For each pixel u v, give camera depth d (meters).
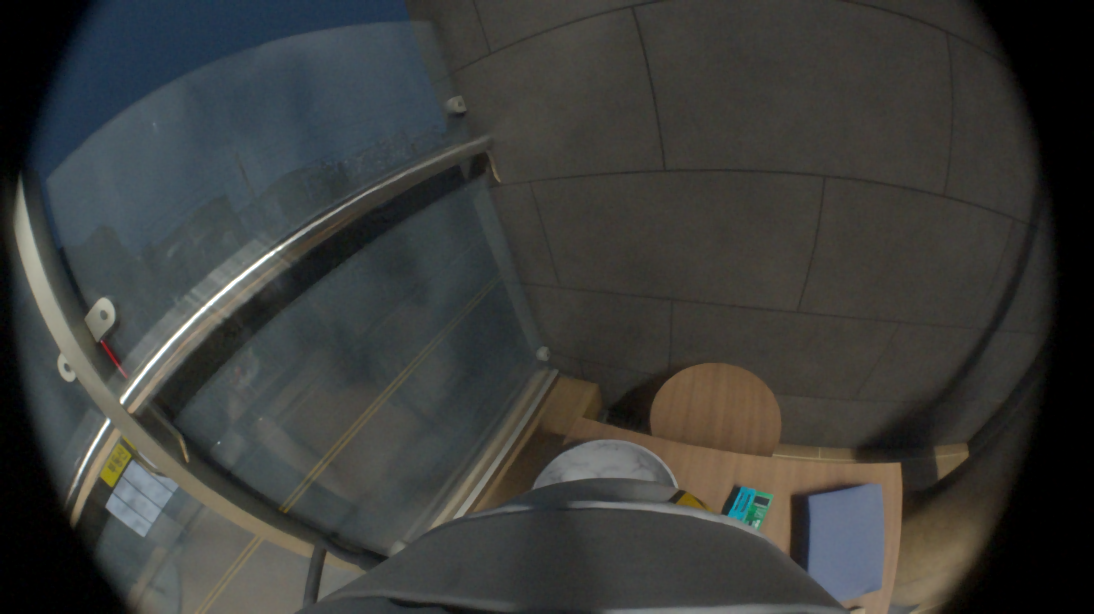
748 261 0.486
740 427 0.465
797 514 0.148
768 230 0.430
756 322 0.543
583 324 0.844
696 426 0.509
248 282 0.263
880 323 0.343
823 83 0.238
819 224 0.362
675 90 0.387
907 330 0.294
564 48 0.428
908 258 0.253
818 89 0.249
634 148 0.487
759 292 0.504
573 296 0.797
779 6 0.206
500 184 0.695
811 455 0.594
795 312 0.473
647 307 0.688
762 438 0.423
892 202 0.244
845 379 0.454
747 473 0.211
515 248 0.801
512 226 0.758
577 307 0.815
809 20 0.190
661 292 0.642
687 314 0.636
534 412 0.935
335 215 0.364
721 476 0.222
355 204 0.389
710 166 0.432
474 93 0.571
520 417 0.961
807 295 0.439
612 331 0.800
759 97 0.318
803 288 0.439
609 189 0.564
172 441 0.151
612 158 0.521
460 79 0.562
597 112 0.480
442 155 0.520
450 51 0.525
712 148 0.412
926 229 0.203
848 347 0.419
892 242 0.271
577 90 0.470
